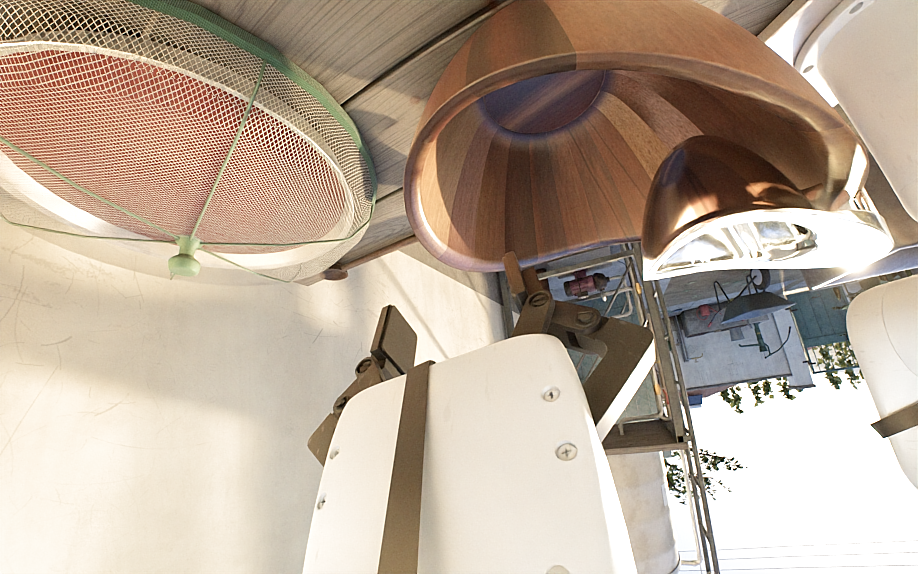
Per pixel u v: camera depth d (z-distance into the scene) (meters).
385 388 0.125
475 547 0.064
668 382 1.576
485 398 0.096
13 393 0.324
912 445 0.187
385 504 0.081
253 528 0.548
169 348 0.502
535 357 0.102
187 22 0.177
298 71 0.234
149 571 0.397
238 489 0.546
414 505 0.071
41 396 0.346
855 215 0.097
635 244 1.806
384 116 0.303
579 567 0.055
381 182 0.405
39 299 0.363
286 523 0.608
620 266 2.970
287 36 0.212
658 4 0.108
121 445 0.411
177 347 0.514
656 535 1.586
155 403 0.464
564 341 0.132
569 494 0.066
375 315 1.039
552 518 0.063
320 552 0.081
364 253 0.597
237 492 0.542
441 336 1.386
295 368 0.731
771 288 4.731
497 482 0.074
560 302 0.134
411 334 0.198
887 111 0.184
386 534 0.068
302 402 0.725
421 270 1.358
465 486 0.076
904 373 0.193
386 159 0.364
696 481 1.499
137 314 0.468
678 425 1.508
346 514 0.085
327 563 0.077
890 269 1.297
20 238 0.354
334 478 0.100
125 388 0.432
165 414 0.473
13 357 0.330
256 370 0.642
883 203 0.965
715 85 0.096
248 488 0.562
